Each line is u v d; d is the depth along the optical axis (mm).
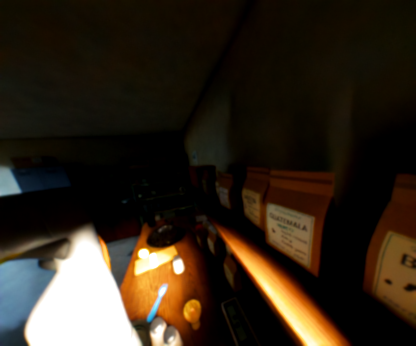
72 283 166
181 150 2697
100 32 508
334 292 162
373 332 125
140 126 1820
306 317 140
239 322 440
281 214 207
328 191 163
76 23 470
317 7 292
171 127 2010
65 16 446
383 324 130
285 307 151
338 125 299
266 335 399
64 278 168
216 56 676
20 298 1335
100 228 2070
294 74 367
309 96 343
